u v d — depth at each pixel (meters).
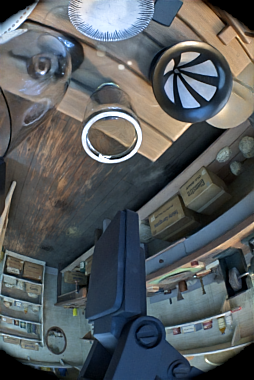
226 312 0.925
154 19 0.166
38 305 2.457
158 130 0.322
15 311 2.272
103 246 0.070
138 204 1.986
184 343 1.204
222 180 1.470
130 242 0.056
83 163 1.513
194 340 1.146
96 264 0.069
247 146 1.097
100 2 0.145
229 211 0.910
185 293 1.528
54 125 1.223
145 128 0.318
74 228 2.245
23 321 2.067
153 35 0.195
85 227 2.243
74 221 2.128
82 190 1.750
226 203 1.553
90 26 0.170
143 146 0.347
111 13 0.161
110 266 0.054
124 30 0.179
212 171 1.401
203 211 1.463
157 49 0.212
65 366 1.823
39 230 2.243
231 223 0.872
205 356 0.913
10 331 1.919
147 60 0.226
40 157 1.413
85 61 0.220
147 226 1.817
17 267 2.691
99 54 0.214
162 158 1.548
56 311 2.789
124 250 0.054
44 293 2.905
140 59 0.225
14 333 1.929
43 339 2.200
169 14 0.158
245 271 0.843
